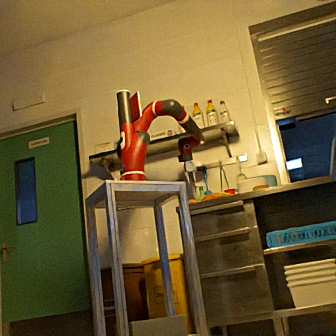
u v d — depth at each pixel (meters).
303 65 3.554
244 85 3.699
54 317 3.808
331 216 3.215
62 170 4.133
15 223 4.141
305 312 2.561
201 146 3.680
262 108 3.607
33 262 3.992
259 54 3.672
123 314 2.134
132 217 3.704
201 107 3.763
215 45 3.864
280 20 3.649
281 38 3.667
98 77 4.131
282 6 3.771
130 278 3.131
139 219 3.683
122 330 2.104
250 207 2.771
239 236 2.748
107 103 4.036
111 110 4.007
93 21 4.206
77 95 4.150
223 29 3.879
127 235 3.679
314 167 9.941
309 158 9.251
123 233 3.693
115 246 2.227
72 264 3.879
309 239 2.694
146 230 3.642
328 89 3.454
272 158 3.487
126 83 4.029
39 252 3.998
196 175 3.632
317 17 3.582
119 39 4.165
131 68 4.052
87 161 3.953
